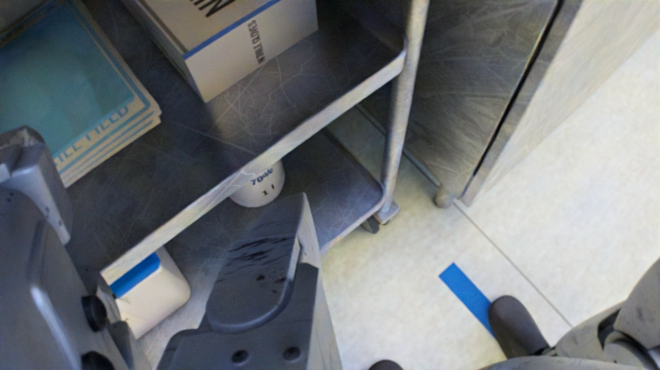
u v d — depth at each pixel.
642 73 0.958
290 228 0.099
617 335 0.408
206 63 0.344
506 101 0.477
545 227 0.827
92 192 0.351
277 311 0.075
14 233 0.054
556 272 0.791
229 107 0.374
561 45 0.370
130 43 0.414
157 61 0.402
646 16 0.601
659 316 0.339
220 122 0.369
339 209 0.653
